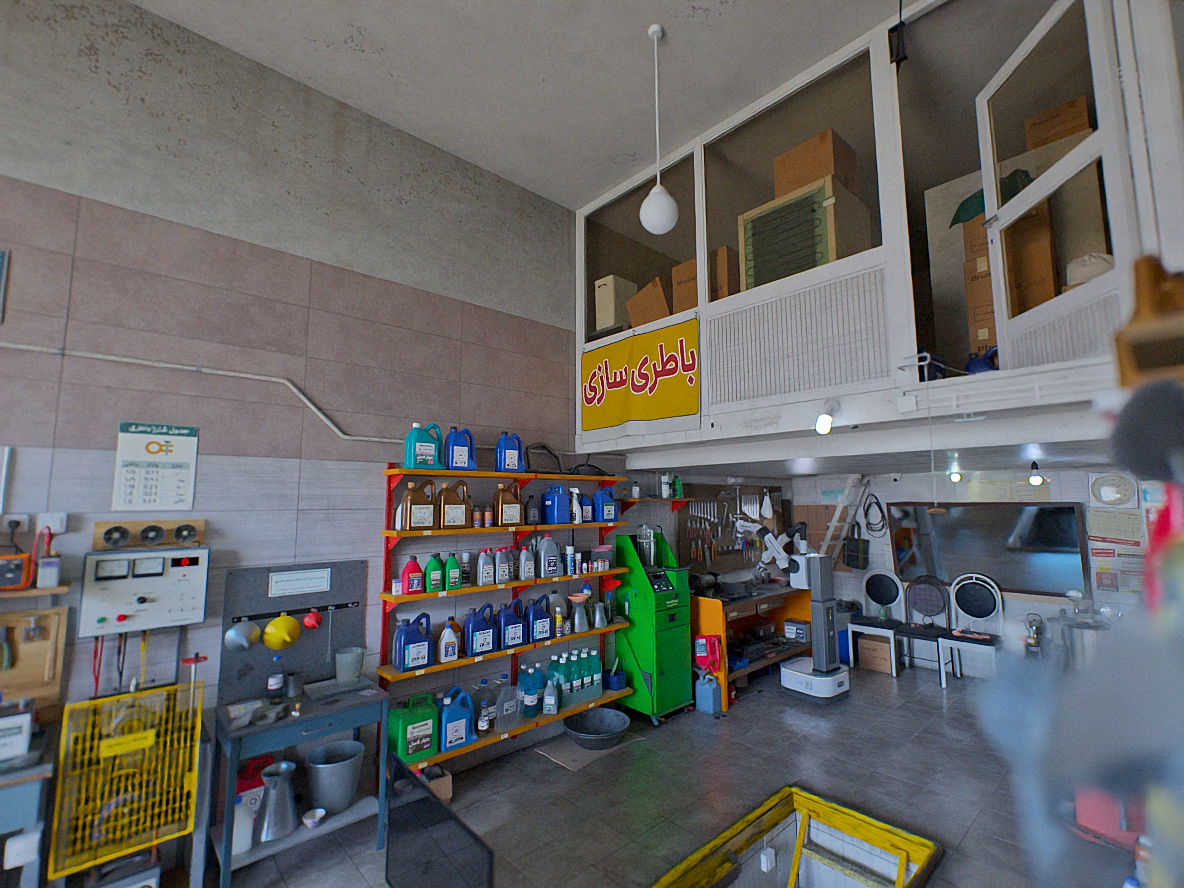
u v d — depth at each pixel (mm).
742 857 2839
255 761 2700
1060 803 679
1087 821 2601
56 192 2458
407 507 3200
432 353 3658
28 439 2331
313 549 3055
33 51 2446
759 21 2835
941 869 2583
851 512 6240
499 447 3723
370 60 3069
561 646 4187
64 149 2489
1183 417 845
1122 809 2512
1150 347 814
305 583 3003
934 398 2523
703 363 3549
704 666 4563
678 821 2984
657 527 5067
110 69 2626
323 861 2669
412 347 3564
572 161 3992
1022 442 2761
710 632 4685
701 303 3596
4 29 2389
